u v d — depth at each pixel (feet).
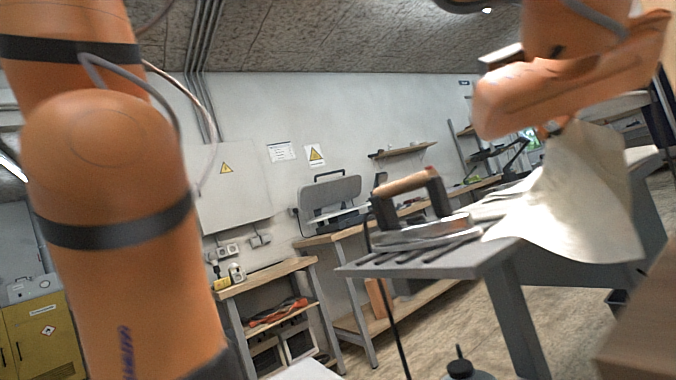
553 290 7.266
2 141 8.020
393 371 5.995
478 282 9.298
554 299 6.828
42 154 0.655
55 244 0.781
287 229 7.937
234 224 6.881
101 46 0.949
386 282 8.135
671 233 8.514
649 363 0.649
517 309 2.140
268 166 8.028
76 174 0.669
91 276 0.805
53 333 11.099
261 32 6.844
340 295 8.330
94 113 0.696
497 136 1.299
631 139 19.260
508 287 2.138
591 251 1.368
